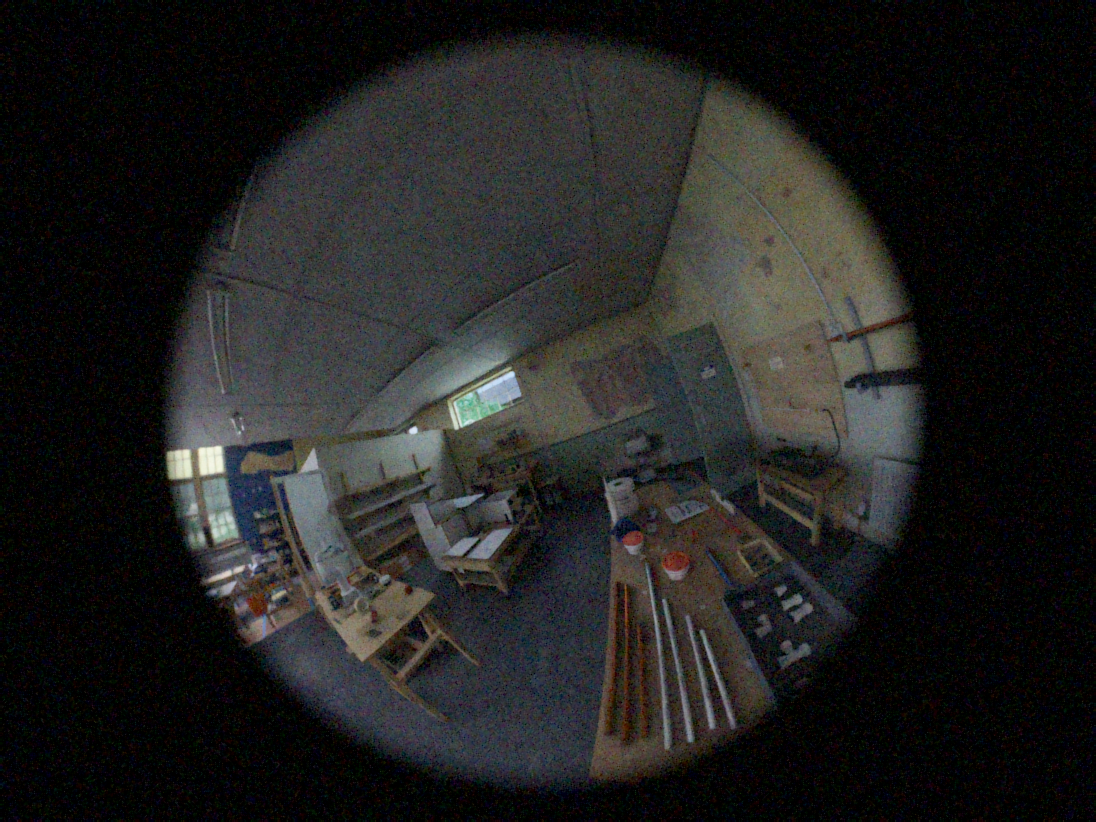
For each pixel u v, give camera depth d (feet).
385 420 15.177
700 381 5.833
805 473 2.343
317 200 1.239
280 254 1.480
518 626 3.738
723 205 2.472
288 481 4.148
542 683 1.980
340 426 11.456
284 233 1.237
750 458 5.292
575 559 6.229
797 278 1.803
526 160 2.379
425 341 7.752
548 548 7.537
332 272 2.777
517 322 9.382
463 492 15.652
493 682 2.067
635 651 0.948
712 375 5.720
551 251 5.467
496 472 14.794
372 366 7.384
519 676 2.203
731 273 3.649
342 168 1.060
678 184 3.123
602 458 12.425
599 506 9.836
